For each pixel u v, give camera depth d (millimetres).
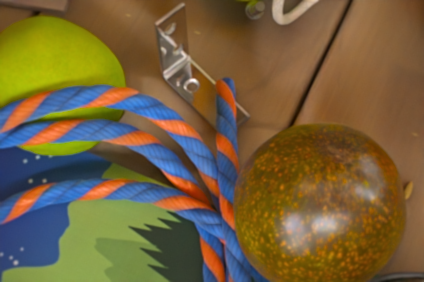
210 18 510
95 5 516
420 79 490
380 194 362
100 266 442
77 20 511
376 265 375
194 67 493
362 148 372
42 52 419
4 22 511
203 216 430
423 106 482
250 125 479
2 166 467
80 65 425
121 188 446
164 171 444
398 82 489
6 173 465
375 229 363
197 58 498
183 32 473
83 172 465
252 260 386
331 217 357
